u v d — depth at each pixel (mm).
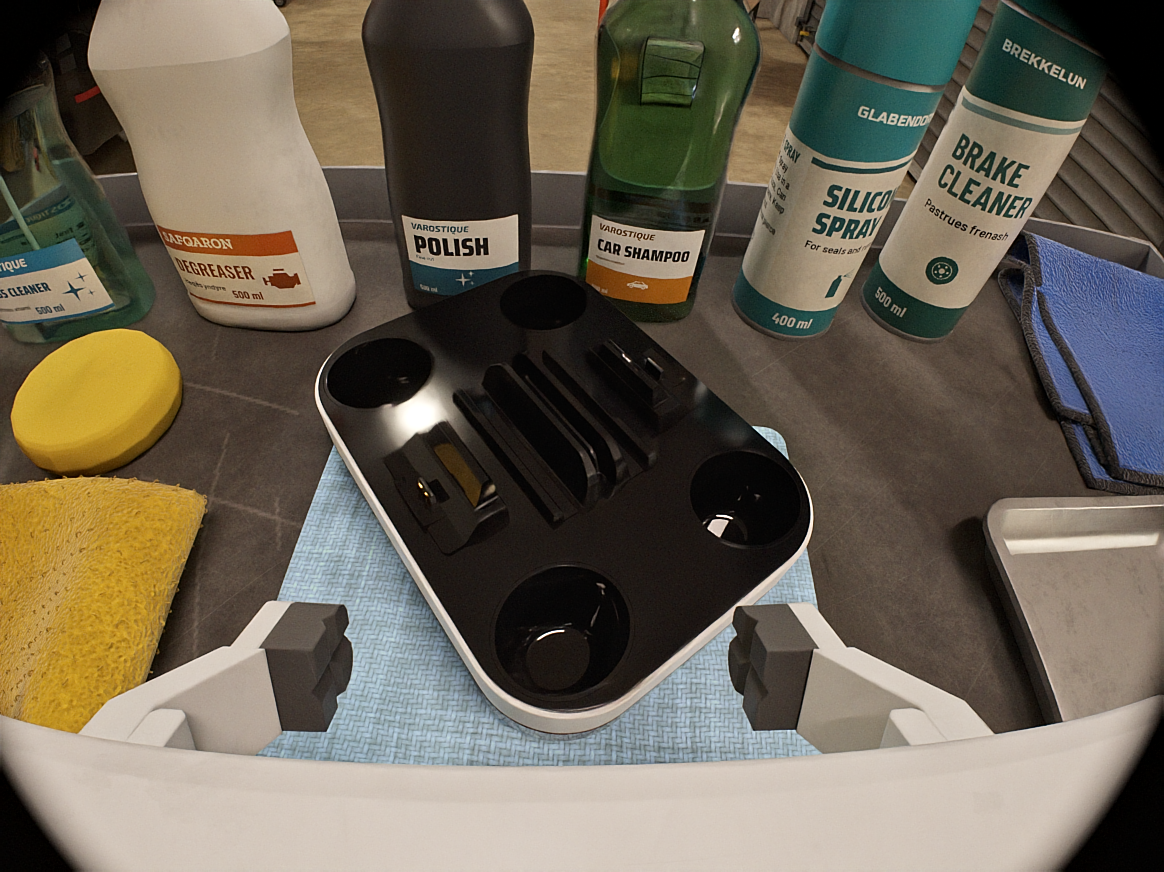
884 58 212
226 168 237
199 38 193
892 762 60
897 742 74
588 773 60
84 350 263
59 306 280
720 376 313
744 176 2269
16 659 178
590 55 3035
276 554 234
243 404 281
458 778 58
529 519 195
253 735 90
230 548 234
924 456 287
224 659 86
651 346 251
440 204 271
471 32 212
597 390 233
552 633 205
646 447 210
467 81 227
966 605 237
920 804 53
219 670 83
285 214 259
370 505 218
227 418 275
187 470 256
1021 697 212
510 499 199
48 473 248
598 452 203
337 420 216
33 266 258
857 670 88
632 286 312
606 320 260
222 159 234
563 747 195
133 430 245
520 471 200
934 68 211
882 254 340
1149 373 328
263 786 55
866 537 256
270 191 249
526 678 194
